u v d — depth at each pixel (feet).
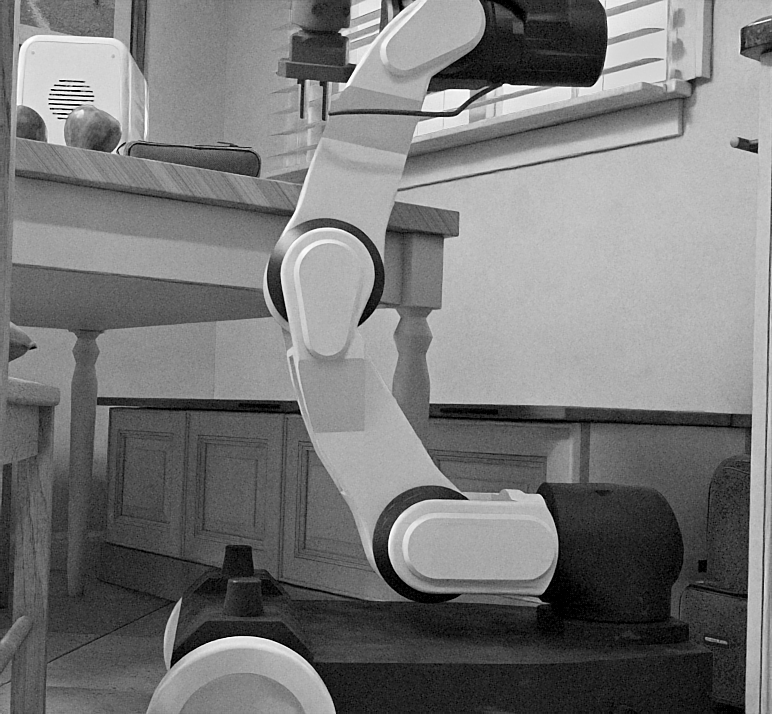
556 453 6.426
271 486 8.487
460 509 4.985
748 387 7.265
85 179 5.261
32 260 5.251
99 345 11.302
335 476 5.069
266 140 11.496
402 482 5.093
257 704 4.272
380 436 5.087
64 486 11.088
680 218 7.713
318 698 4.245
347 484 5.063
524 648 4.860
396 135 5.105
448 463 7.122
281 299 4.989
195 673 4.193
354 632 5.091
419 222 6.359
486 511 4.999
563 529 5.104
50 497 4.512
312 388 4.975
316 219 5.046
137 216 5.547
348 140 5.104
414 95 5.053
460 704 4.517
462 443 6.990
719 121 7.518
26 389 3.681
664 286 7.785
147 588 9.738
